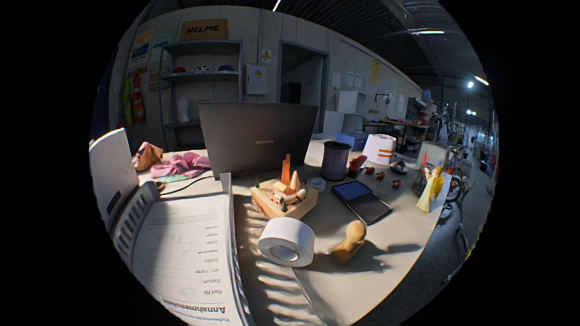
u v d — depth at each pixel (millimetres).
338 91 2433
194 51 1181
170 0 902
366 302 95
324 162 425
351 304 98
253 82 1670
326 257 180
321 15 4815
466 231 490
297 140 429
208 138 292
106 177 107
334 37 2013
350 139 738
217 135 300
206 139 291
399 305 280
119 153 178
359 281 132
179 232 176
